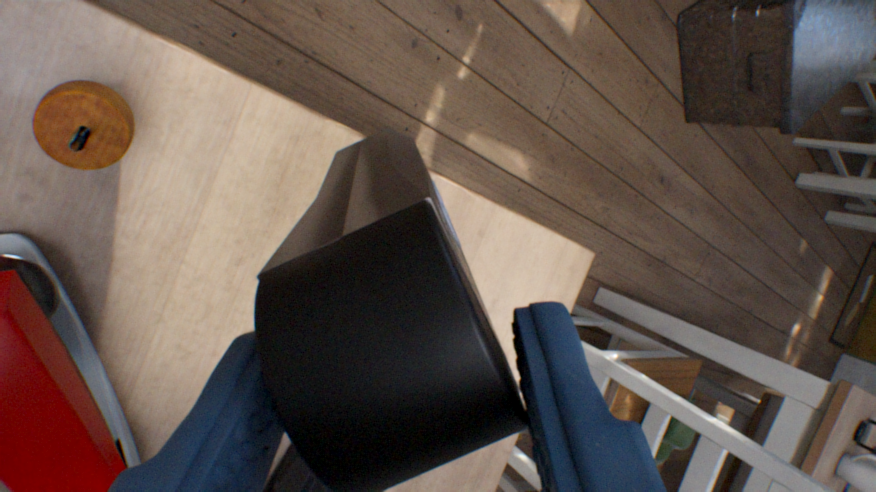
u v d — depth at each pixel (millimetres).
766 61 1415
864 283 3641
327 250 91
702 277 2142
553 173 1427
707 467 855
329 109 998
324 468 81
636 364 1100
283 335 81
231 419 79
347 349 78
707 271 2154
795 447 1174
